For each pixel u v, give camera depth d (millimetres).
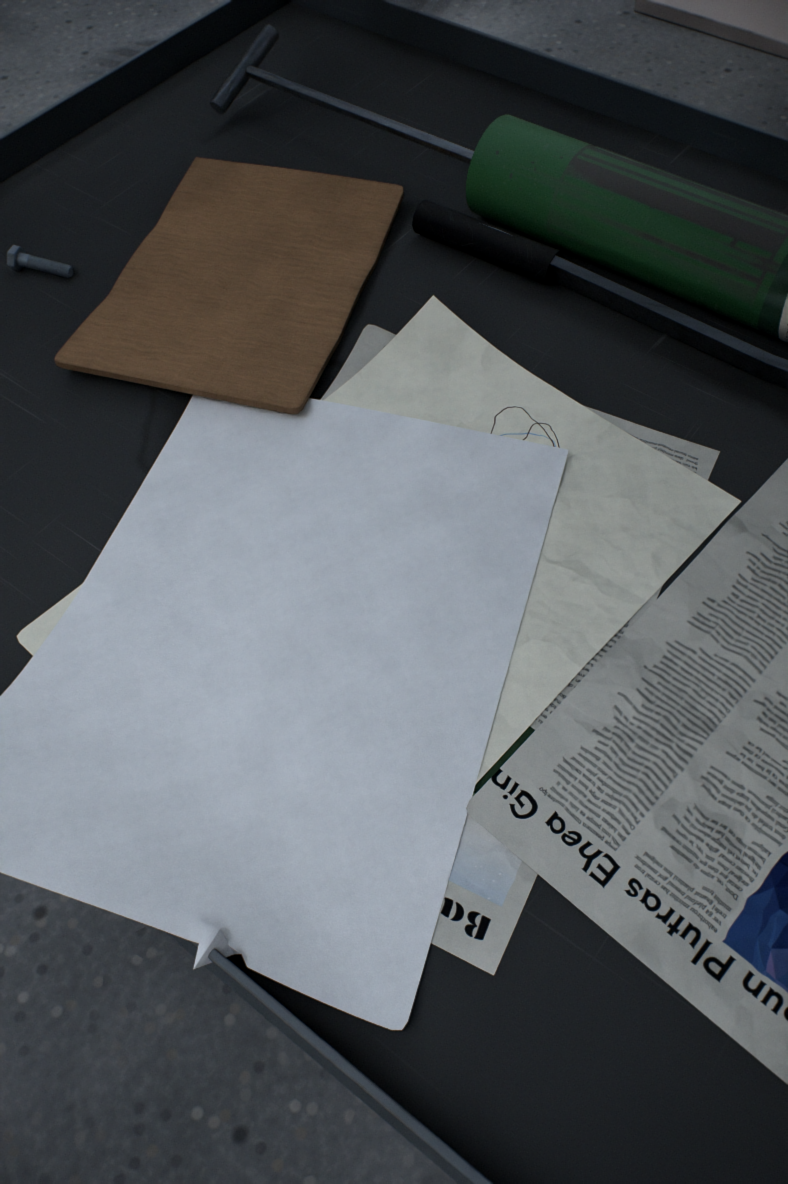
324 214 623
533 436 522
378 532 487
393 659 447
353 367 553
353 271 595
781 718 427
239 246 613
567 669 441
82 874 366
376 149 677
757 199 635
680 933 377
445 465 511
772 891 385
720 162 658
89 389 553
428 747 422
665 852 395
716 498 496
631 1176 333
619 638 452
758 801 405
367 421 527
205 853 387
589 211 560
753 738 421
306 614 461
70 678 440
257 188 639
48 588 477
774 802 404
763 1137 339
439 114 700
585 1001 365
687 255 538
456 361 551
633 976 369
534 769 416
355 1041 359
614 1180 333
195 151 682
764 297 525
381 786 413
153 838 387
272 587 470
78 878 365
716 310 556
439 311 558
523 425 526
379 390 544
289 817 405
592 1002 365
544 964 373
